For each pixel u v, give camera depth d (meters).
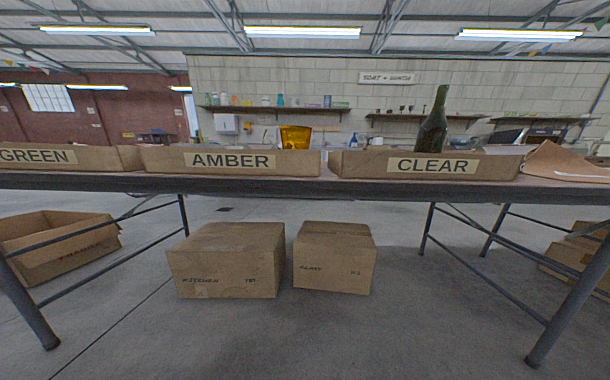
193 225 1.479
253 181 0.275
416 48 6.443
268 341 0.584
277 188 0.319
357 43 6.307
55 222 1.098
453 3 4.899
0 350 0.540
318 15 5.287
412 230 1.483
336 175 0.331
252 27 3.559
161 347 0.558
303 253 0.751
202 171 0.302
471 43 6.169
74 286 0.586
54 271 0.848
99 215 1.047
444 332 0.628
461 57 2.269
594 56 6.472
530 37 3.636
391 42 6.216
